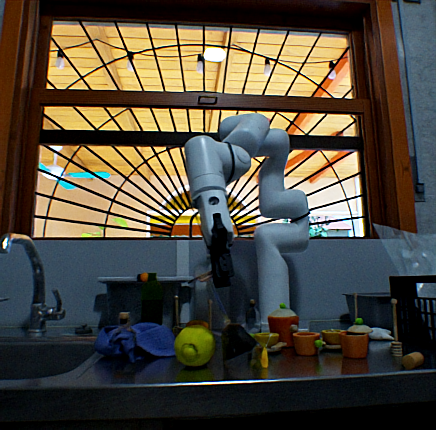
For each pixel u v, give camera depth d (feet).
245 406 1.834
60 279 4.128
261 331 3.418
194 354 2.079
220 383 1.844
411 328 2.762
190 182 2.445
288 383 1.873
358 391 1.901
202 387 1.829
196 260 4.316
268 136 3.633
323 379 1.895
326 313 4.363
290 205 3.761
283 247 3.752
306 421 4.254
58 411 1.744
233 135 3.071
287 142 3.702
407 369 1.985
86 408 1.759
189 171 2.474
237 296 4.294
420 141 5.009
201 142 2.506
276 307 3.603
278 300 3.616
